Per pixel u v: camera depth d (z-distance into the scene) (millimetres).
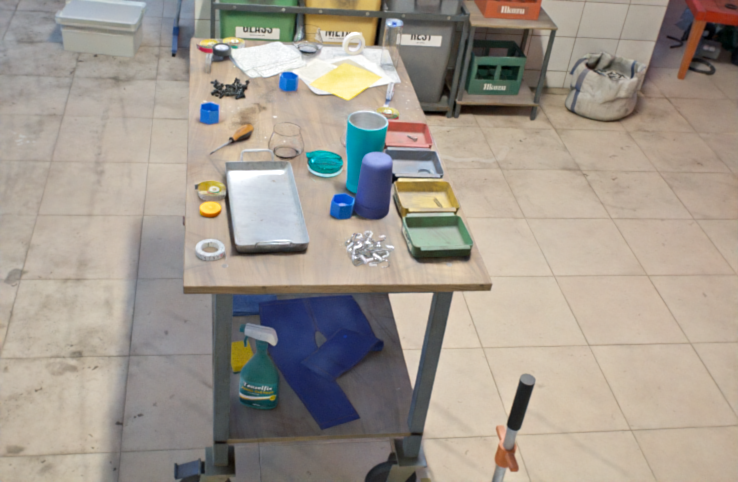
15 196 3568
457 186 4016
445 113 4586
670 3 6387
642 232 3881
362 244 2073
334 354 2599
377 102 2725
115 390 2791
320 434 2350
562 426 2884
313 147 2460
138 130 4096
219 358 2128
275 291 1967
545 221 3864
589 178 4211
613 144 4520
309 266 2024
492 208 3900
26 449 2568
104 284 3195
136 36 4705
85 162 3827
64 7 4659
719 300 3540
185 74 4609
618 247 3764
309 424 2374
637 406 2999
